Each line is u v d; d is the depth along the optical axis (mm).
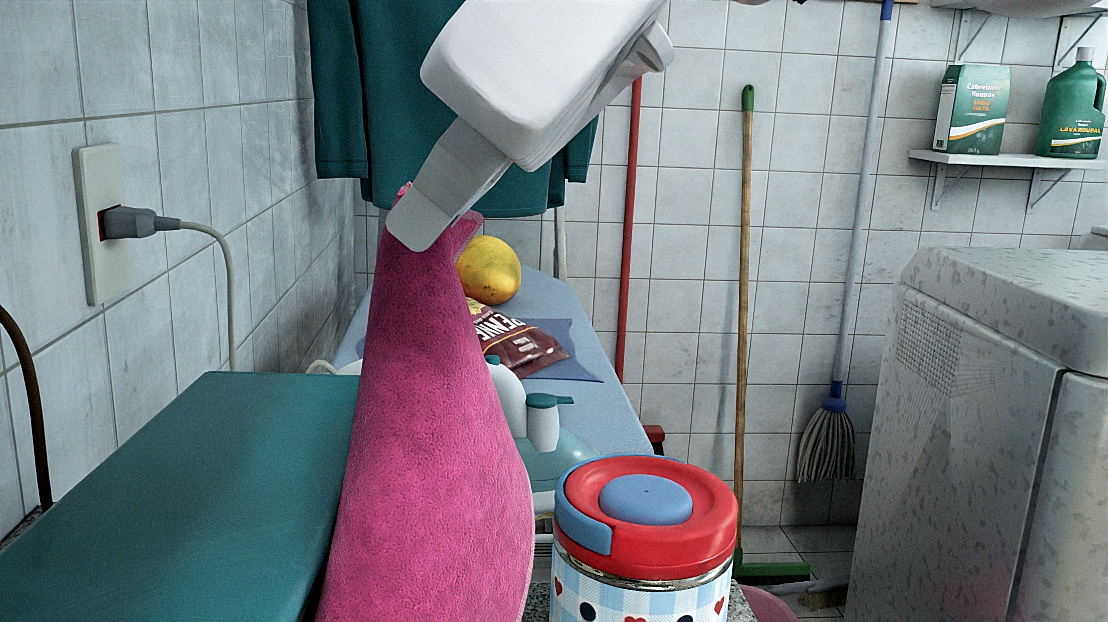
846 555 2380
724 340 2350
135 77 733
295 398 457
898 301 1727
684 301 2307
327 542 325
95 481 356
